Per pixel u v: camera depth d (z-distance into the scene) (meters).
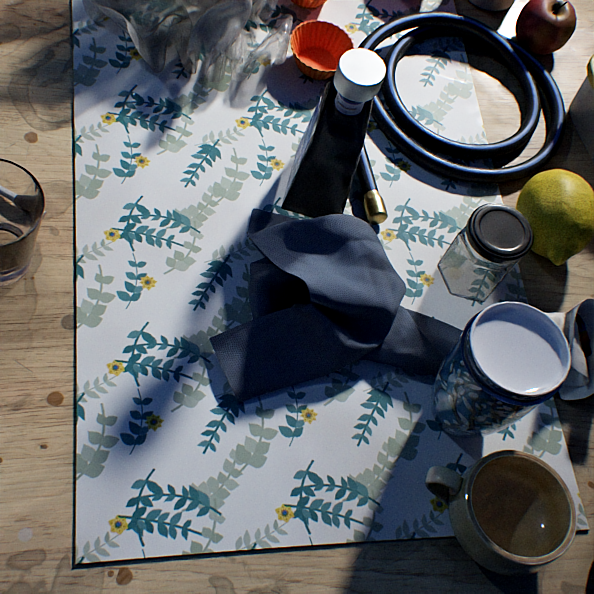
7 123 0.903
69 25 0.973
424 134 0.969
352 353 0.823
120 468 0.763
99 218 0.869
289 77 0.992
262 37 1.011
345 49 1.000
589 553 0.804
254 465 0.784
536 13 1.029
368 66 0.776
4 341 0.799
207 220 0.889
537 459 0.769
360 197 0.935
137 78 0.954
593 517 0.820
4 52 0.942
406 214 0.935
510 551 0.777
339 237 0.846
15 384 0.783
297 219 0.907
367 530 0.775
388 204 0.937
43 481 0.750
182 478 0.768
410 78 1.021
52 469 0.755
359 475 0.796
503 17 1.093
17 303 0.817
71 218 0.867
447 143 0.968
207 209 0.895
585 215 0.891
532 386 0.714
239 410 0.804
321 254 0.847
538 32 1.032
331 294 0.804
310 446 0.800
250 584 0.740
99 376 0.796
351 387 0.834
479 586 0.773
